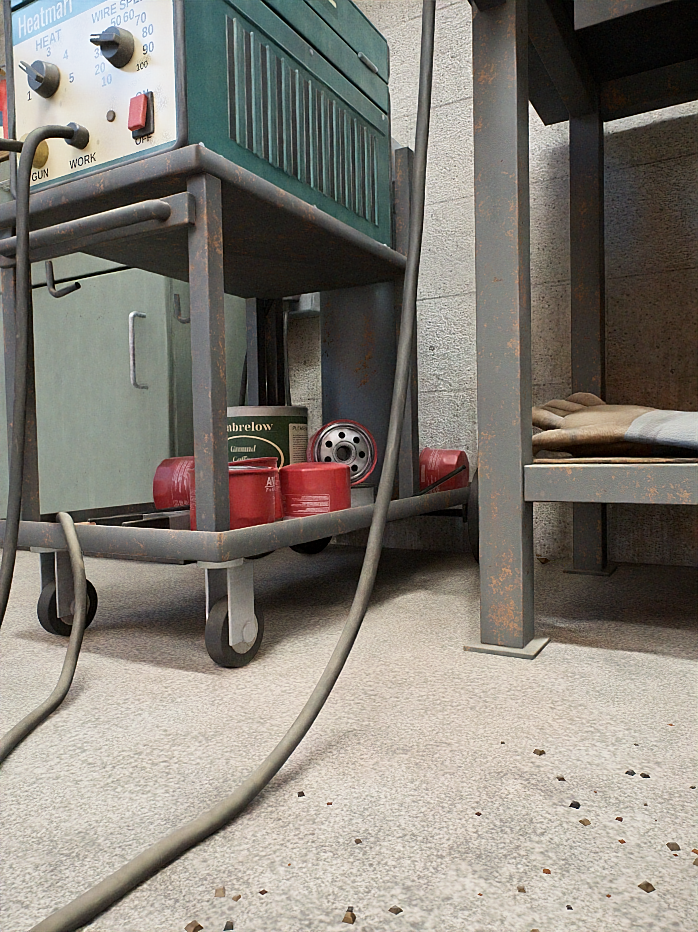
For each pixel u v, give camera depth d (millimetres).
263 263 1001
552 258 1363
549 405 928
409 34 1494
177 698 647
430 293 1494
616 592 1059
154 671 727
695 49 1081
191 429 1378
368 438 1027
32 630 905
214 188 676
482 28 753
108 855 399
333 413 1246
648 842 400
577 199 1197
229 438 1053
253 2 775
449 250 1469
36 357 1516
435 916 342
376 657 760
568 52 991
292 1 843
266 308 1243
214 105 717
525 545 766
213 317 674
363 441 1028
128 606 1032
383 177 1060
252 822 431
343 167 949
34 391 838
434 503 1120
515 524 757
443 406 1490
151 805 454
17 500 666
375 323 1212
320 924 337
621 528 1320
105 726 585
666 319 1266
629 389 1303
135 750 537
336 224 876
